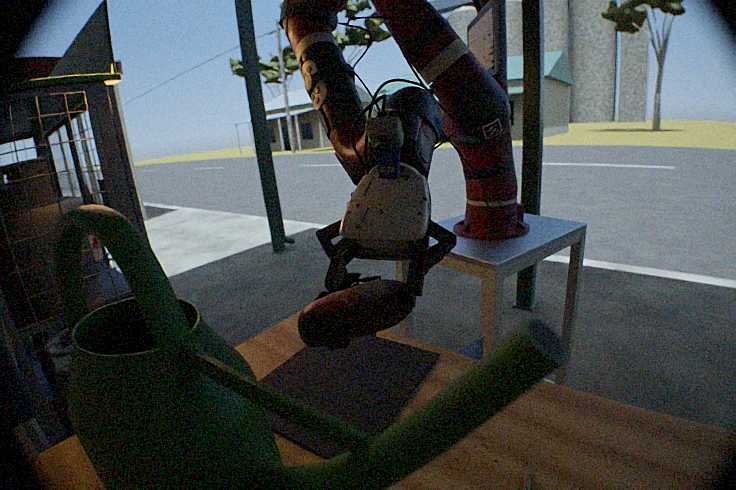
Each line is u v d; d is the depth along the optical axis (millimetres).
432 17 644
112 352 350
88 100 881
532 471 343
